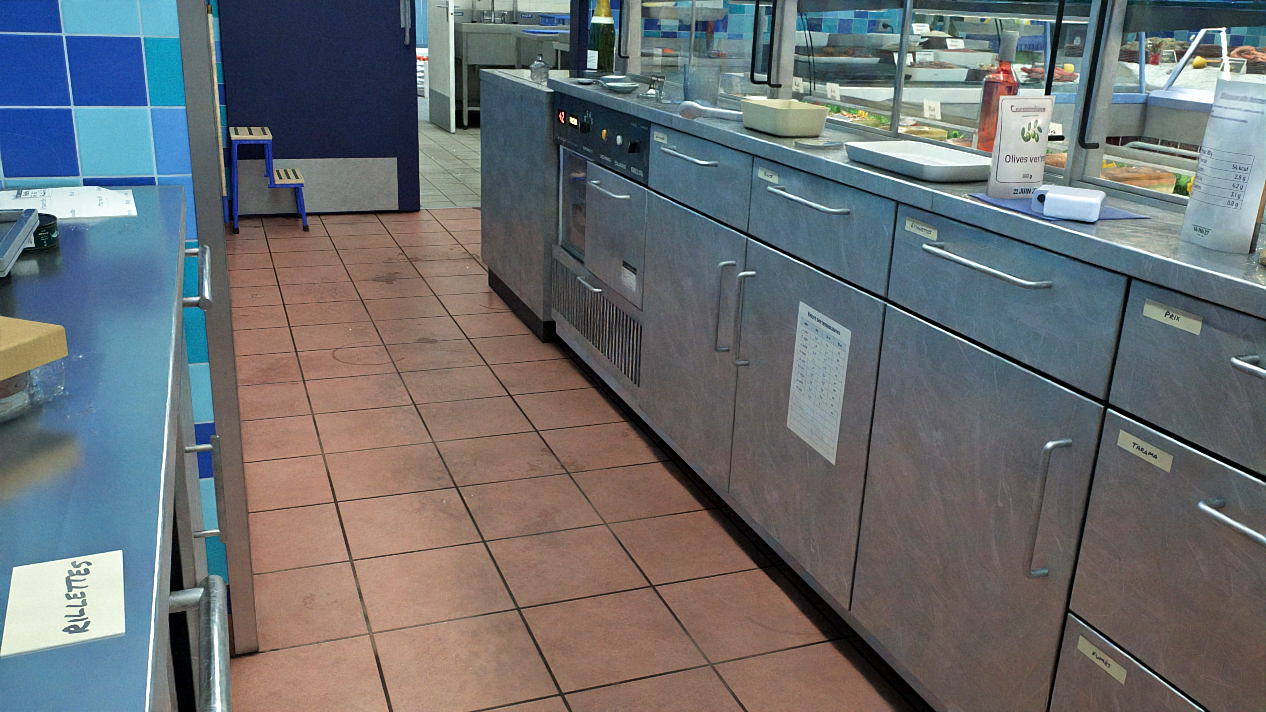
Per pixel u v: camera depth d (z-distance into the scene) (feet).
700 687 6.543
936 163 6.325
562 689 6.470
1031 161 5.295
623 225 9.845
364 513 8.513
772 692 6.525
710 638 7.047
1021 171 5.294
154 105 5.562
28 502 2.207
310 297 14.245
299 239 17.398
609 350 10.596
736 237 7.715
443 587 7.513
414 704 6.279
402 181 19.566
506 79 13.161
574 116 11.009
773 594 7.600
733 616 7.309
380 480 9.089
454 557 7.913
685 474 9.446
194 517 5.080
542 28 31.381
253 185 18.657
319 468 9.264
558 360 12.221
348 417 10.375
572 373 11.824
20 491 2.252
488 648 6.841
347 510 8.549
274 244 17.002
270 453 9.517
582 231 11.593
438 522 8.419
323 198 19.151
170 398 2.789
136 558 2.013
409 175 19.579
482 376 11.618
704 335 8.365
